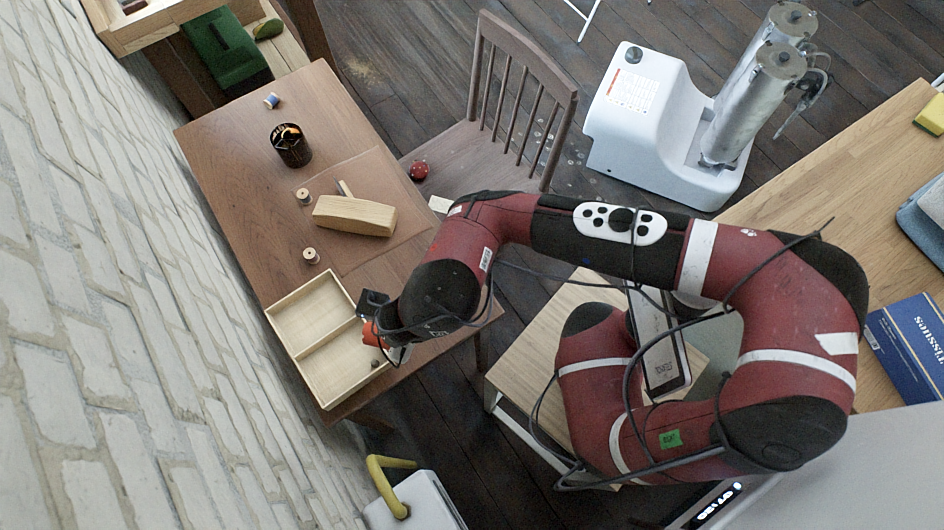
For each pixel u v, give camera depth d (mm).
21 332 423
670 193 2089
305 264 1247
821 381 445
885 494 381
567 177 2195
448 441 1789
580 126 2297
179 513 487
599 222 597
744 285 535
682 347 660
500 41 1402
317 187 1330
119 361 548
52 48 935
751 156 2228
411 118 2322
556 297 1276
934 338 914
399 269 1240
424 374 1880
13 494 323
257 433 806
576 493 1721
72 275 556
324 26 2547
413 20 2555
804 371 451
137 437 496
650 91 1914
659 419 614
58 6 1142
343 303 1147
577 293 1279
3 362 380
